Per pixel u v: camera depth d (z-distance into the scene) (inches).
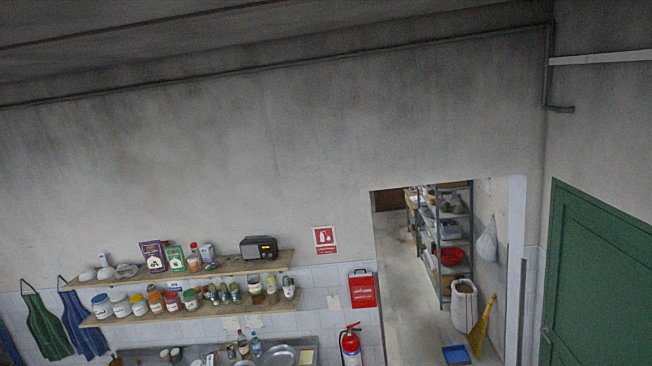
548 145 81.73
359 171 88.52
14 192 97.01
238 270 89.65
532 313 99.30
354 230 94.16
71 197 96.38
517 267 97.95
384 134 84.96
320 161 88.30
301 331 106.80
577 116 69.87
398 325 156.50
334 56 77.63
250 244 91.16
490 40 76.55
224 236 97.38
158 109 86.51
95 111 87.72
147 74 83.81
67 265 104.18
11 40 44.87
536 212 89.13
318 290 101.38
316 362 100.95
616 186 61.31
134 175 92.92
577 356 80.55
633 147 56.53
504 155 84.79
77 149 91.48
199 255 95.70
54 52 57.12
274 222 94.91
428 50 78.03
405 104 82.28
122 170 92.66
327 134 85.87
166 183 93.10
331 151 87.24
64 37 46.63
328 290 101.16
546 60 75.17
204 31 58.03
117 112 87.44
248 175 90.83
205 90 84.20
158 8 40.00
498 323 129.56
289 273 100.08
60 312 110.46
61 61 67.16
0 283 108.11
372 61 79.57
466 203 153.00
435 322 155.02
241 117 85.84
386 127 84.37
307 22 63.98
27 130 90.61
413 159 86.58
